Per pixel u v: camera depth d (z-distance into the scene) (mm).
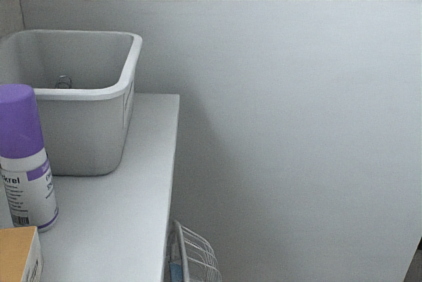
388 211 659
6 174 242
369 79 544
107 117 296
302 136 587
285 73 538
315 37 515
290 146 595
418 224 674
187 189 631
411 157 607
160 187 318
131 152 361
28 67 411
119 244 262
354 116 572
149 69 533
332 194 640
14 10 476
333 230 678
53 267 243
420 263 2169
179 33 510
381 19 504
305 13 499
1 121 224
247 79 542
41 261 239
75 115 290
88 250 257
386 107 565
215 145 592
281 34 512
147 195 308
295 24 506
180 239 442
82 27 504
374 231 680
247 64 531
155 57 525
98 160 315
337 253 705
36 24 502
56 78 424
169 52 522
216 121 573
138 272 243
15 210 255
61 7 492
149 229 276
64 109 287
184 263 410
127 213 289
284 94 553
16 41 392
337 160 608
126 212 290
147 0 489
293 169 615
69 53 414
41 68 419
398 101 561
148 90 548
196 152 598
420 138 591
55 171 318
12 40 384
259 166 612
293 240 688
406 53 527
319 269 724
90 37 408
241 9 496
